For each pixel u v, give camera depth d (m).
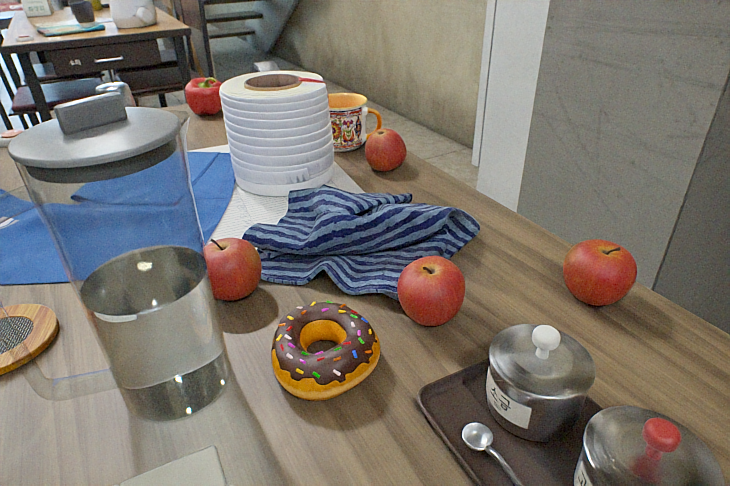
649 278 0.789
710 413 0.393
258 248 0.593
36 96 1.997
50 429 0.394
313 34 4.138
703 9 0.617
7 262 0.594
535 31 1.405
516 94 1.534
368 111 0.844
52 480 0.356
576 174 0.856
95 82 2.390
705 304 0.944
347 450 0.372
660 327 0.478
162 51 3.003
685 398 0.406
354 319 0.441
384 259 0.568
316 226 0.558
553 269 0.563
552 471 0.350
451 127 2.884
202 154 0.868
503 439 0.372
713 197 0.747
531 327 0.394
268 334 0.481
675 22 0.649
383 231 0.548
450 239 0.607
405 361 0.447
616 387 0.417
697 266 0.838
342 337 0.439
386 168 0.782
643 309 0.501
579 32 0.774
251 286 0.510
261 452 0.372
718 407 0.397
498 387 0.364
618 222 0.810
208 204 0.710
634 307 0.504
